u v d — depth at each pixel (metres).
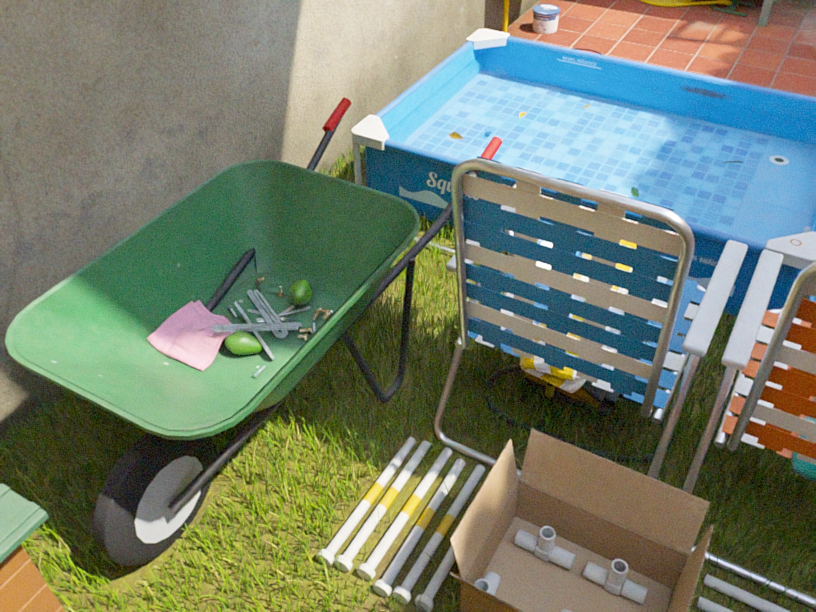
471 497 1.922
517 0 4.202
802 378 1.407
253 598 1.661
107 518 1.588
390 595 1.686
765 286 1.712
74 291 1.699
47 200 1.944
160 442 1.656
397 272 1.983
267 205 2.078
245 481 1.969
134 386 1.579
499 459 1.660
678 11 4.337
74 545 1.807
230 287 2.022
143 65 2.074
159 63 2.121
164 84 2.162
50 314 1.655
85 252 2.107
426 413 2.131
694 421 2.094
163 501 1.706
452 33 3.638
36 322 1.624
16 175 1.843
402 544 1.826
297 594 1.707
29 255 1.949
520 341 1.765
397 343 2.272
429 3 3.349
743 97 2.986
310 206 2.029
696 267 2.370
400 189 2.809
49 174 1.924
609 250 1.427
